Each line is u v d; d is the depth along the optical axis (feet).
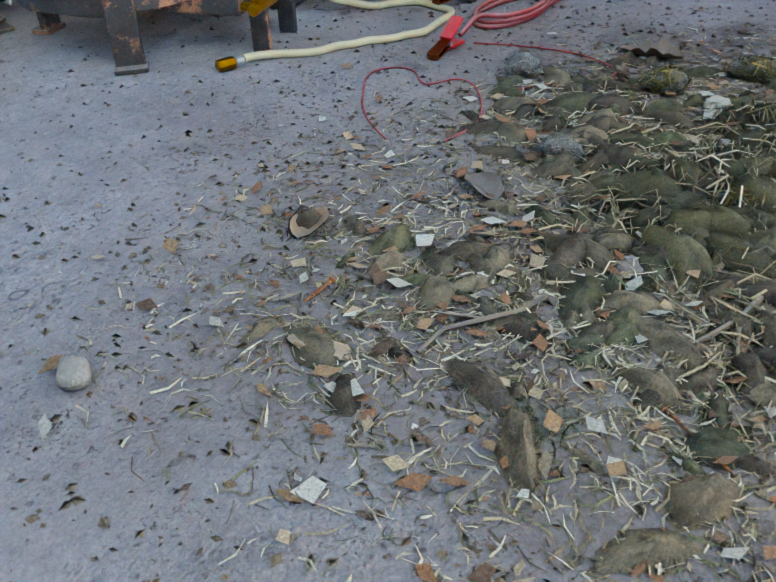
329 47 4.065
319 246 2.593
